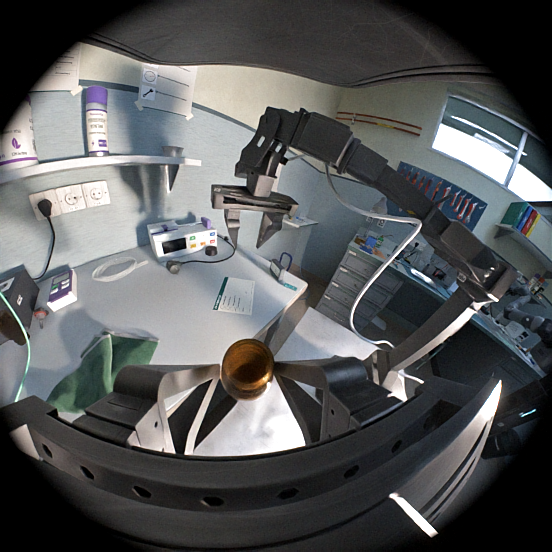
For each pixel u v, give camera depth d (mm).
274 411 272
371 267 962
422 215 106
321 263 1964
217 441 198
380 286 963
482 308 707
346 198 1439
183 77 252
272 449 203
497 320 602
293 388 78
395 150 924
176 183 512
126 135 266
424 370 1084
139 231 487
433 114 539
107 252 408
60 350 138
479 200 590
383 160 100
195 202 636
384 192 132
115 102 175
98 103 122
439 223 99
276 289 474
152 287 358
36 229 163
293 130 109
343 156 116
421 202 101
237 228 220
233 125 528
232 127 532
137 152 327
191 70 247
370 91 744
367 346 471
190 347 260
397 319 1530
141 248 501
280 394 308
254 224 1096
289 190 1214
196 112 380
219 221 821
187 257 517
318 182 1548
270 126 123
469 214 684
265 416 260
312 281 2125
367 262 969
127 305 287
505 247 519
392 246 1304
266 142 137
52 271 243
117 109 193
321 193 1586
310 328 503
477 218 654
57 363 119
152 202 474
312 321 533
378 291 985
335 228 1661
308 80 587
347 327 1276
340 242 1690
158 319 287
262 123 124
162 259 454
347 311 1220
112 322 238
